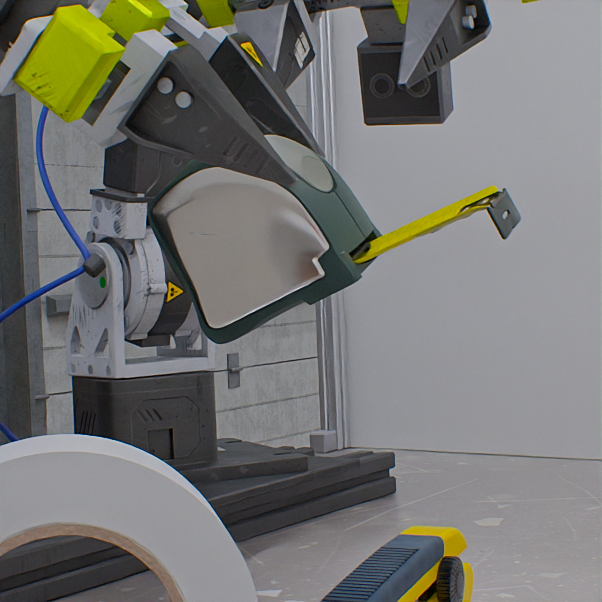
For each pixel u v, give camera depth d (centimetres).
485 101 112.9
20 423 431.3
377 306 120.1
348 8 120.4
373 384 120.7
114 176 83.3
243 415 528.1
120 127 46.3
